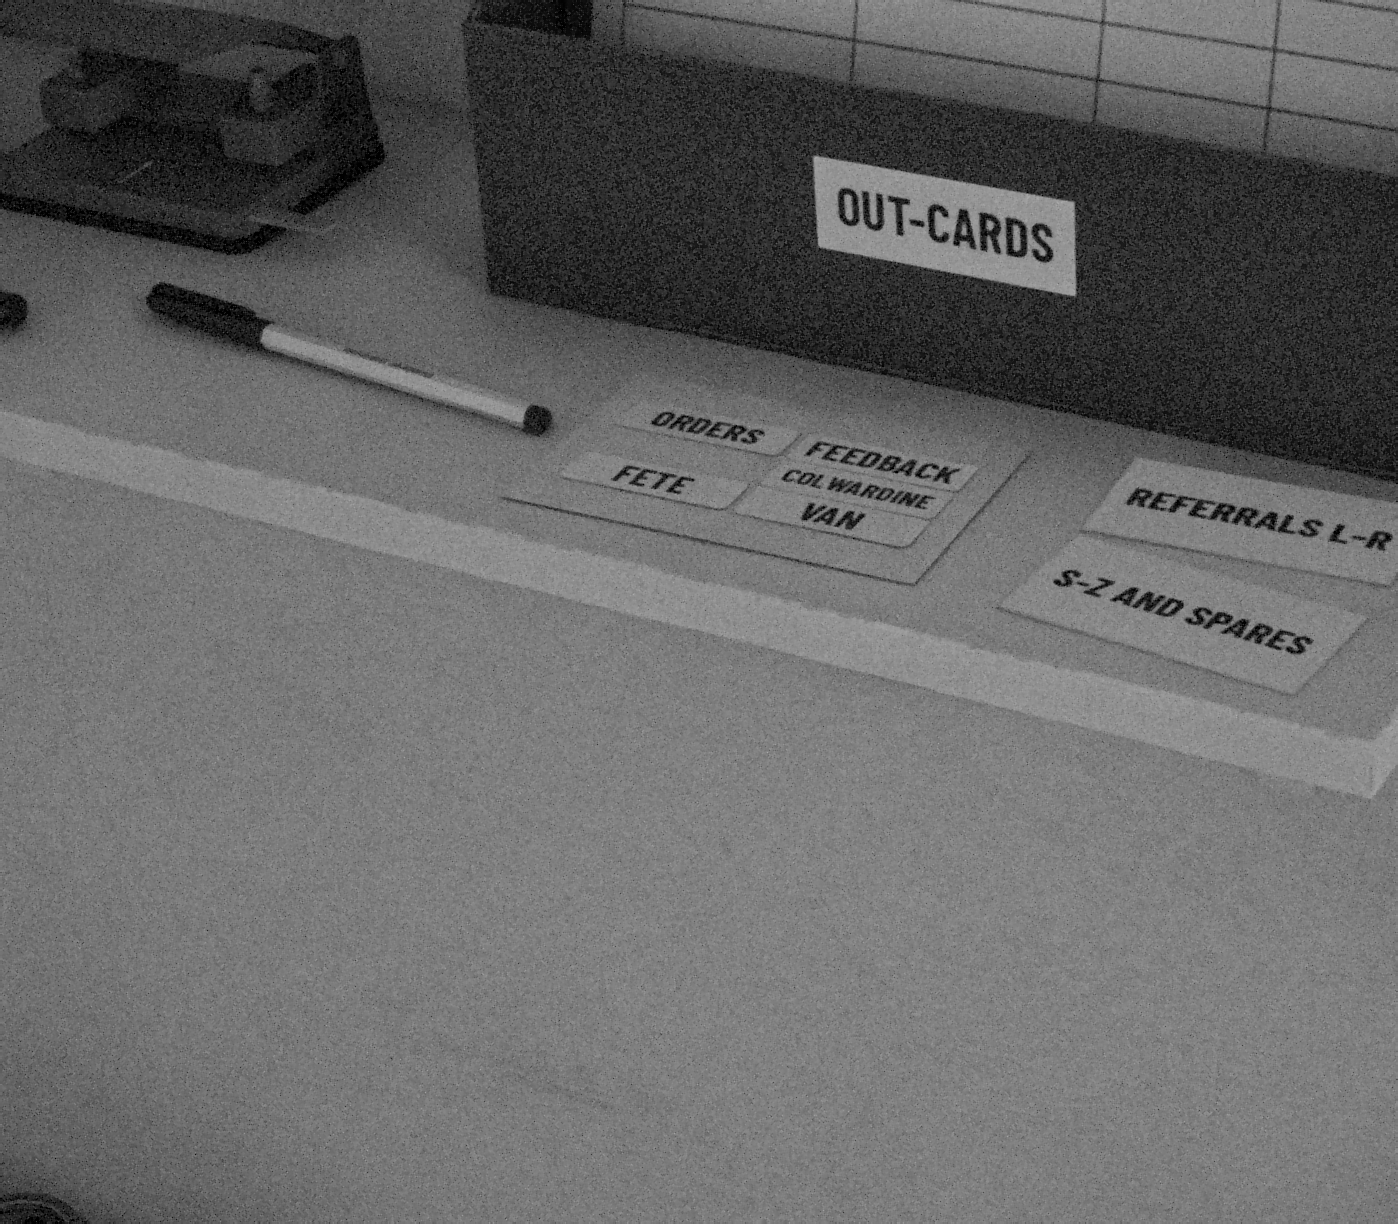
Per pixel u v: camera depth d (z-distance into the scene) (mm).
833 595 979
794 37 1102
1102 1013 1339
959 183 1037
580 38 1084
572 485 1039
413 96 1290
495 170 1125
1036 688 948
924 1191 1437
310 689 1476
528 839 1453
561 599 1377
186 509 1461
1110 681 934
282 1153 1645
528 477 1045
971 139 1028
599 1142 1525
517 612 1392
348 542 1054
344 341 1130
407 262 1177
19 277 1188
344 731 1478
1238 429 1030
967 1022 1377
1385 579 966
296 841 1529
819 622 975
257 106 1204
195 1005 1623
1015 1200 1412
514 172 1121
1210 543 988
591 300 1131
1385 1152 1301
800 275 1084
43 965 1669
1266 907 1273
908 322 1072
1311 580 969
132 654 1524
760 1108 1462
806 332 1093
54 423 1097
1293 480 1016
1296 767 916
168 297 1146
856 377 1087
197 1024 1630
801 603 977
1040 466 1032
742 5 1109
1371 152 1017
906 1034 1398
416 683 1442
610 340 1118
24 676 1569
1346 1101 1298
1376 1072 1284
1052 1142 1386
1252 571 975
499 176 1125
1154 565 980
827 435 1055
